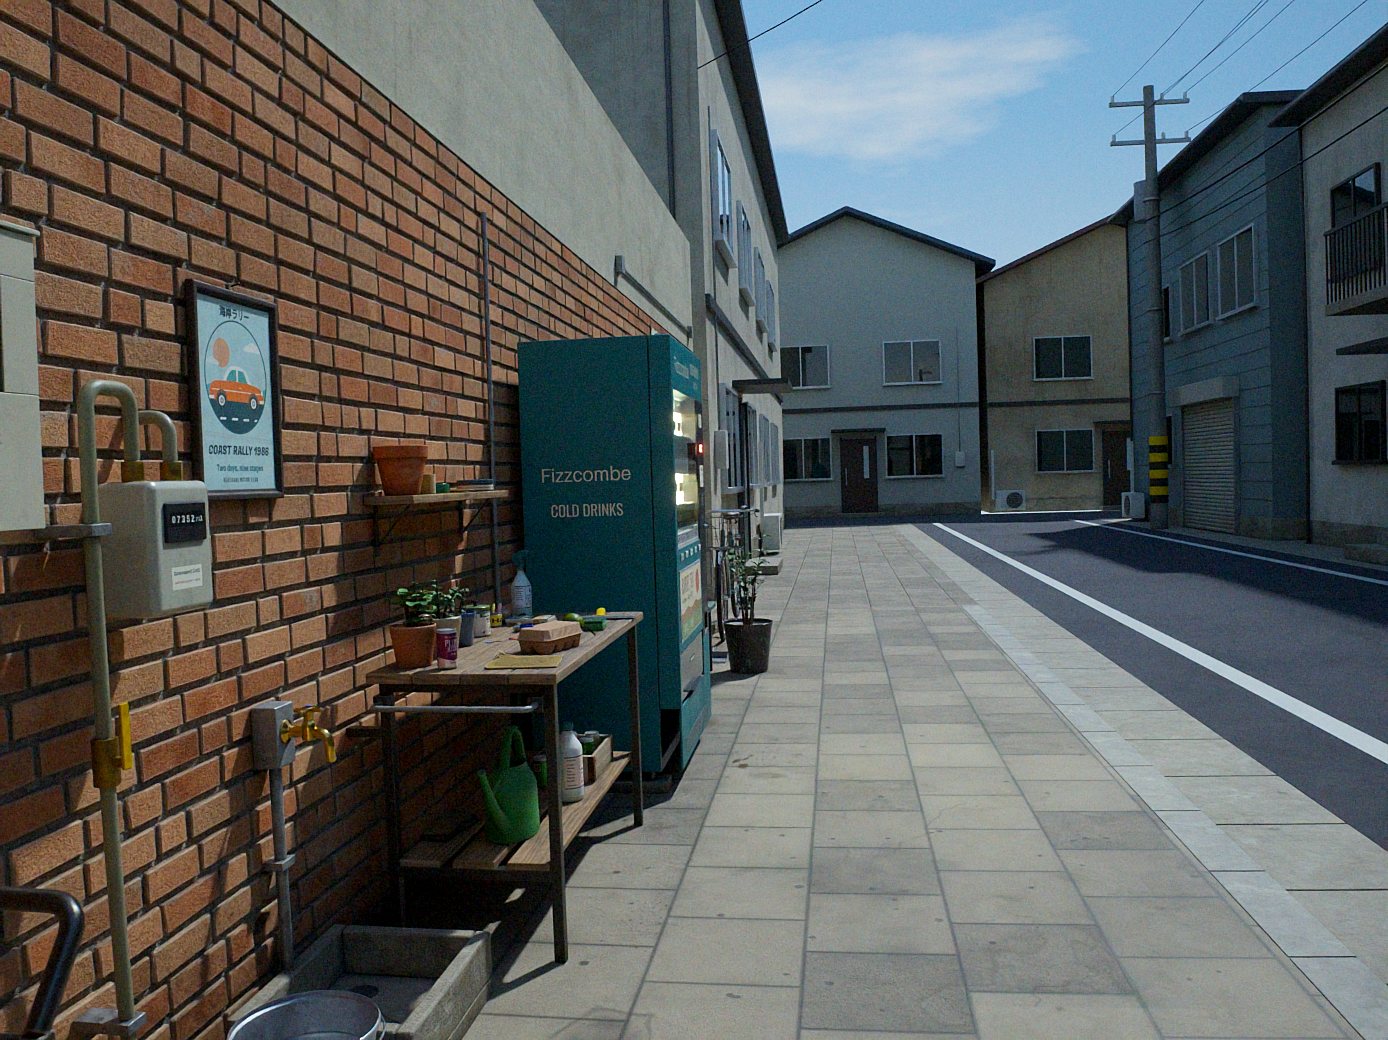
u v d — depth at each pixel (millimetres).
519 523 4432
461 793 3658
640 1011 2488
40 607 1724
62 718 1769
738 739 5083
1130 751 4587
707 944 2843
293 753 2413
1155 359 19954
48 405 1768
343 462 2866
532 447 4244
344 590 2834
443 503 3571
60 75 1783
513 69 4468
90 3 1858
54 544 1775
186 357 2148
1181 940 2737
